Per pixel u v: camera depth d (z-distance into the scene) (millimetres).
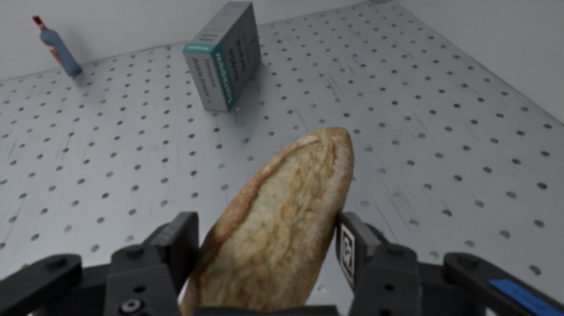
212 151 561
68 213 499
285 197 122
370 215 438
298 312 64
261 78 708
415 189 460
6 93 786
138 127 632
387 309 54
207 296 107
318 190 129
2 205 526
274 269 109
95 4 760
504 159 480
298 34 835
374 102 607
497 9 582
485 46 631
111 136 622
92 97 729
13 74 830
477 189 448
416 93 612
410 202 446
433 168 482
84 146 609
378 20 842
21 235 479
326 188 131
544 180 447
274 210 120
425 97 601
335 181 135
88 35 807
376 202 452
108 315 51
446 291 81
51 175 563
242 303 103
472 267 81
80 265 81
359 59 718
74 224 482
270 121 601
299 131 573
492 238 397
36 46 795
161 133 611
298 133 569
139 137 610
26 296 65
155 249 88
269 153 542
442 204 438
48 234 475
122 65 822
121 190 520
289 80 690
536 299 66
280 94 658
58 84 789
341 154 143
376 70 681
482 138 514
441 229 412
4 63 805
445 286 81
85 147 607
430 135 531
